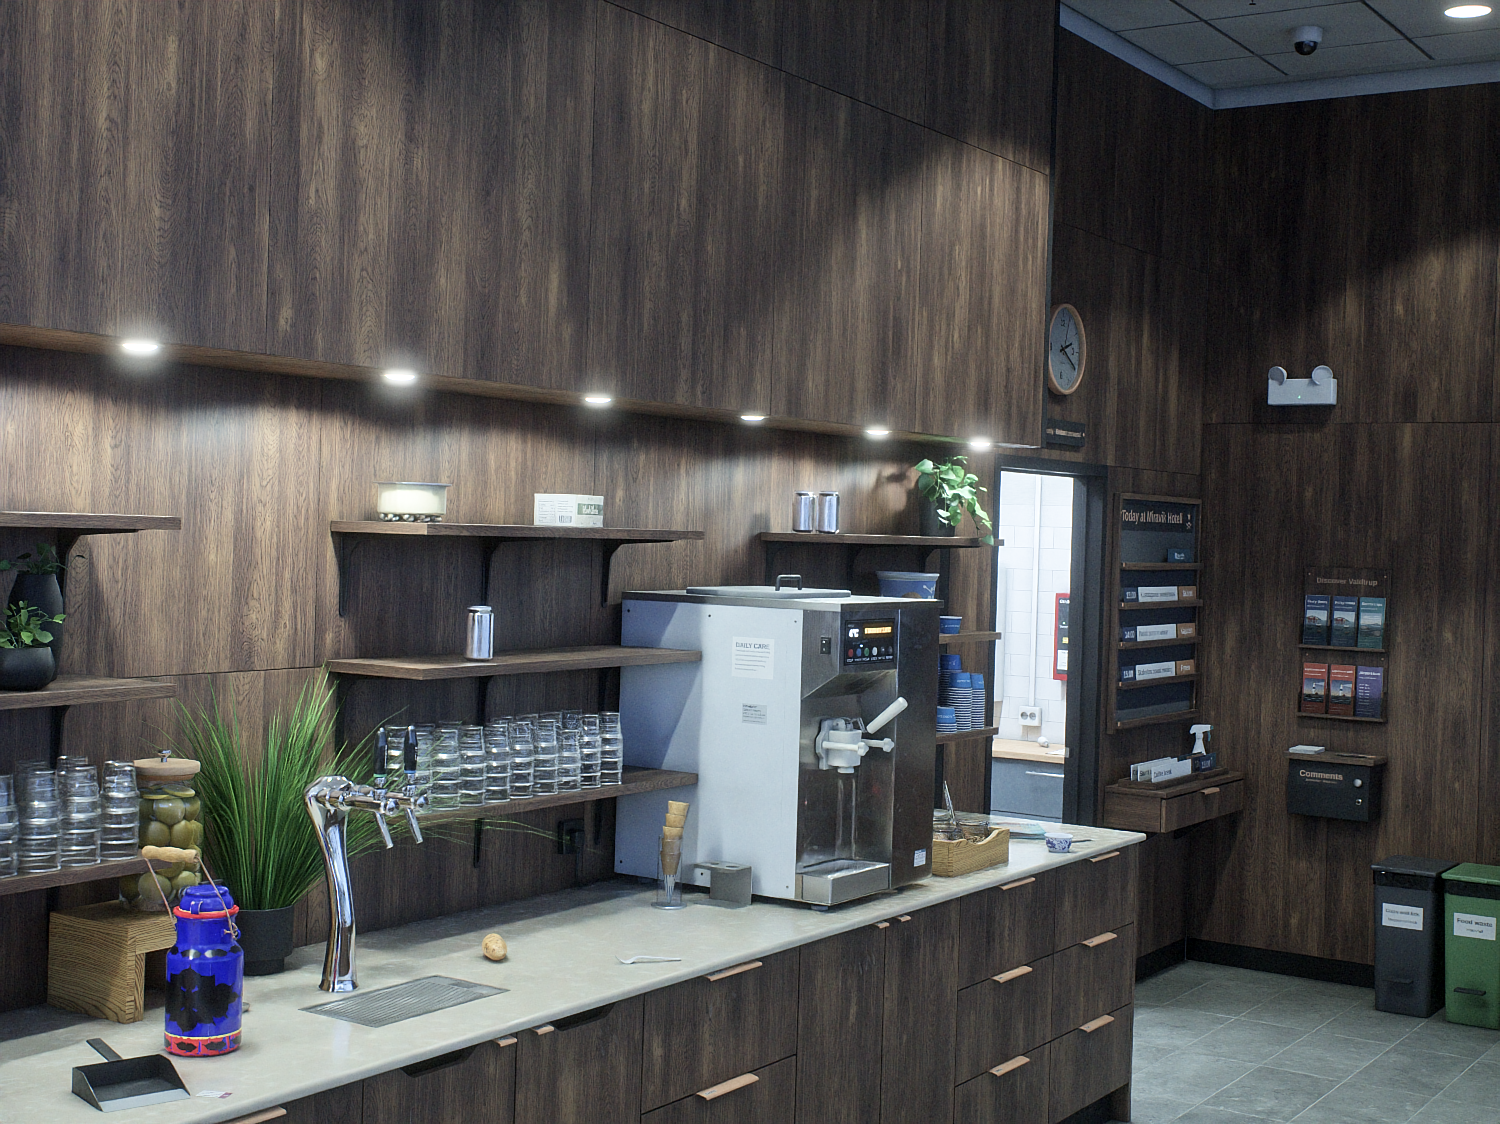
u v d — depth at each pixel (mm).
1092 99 7480
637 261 4511
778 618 4796
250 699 4048
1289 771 8153
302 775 4102
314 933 4219
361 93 3762
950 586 6630
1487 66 7911
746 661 4847
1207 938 8532
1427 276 8034
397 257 3857
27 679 3306
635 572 5142
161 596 3848
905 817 5001
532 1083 3697
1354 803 8002
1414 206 8066
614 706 5084
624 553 5099
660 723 4993
